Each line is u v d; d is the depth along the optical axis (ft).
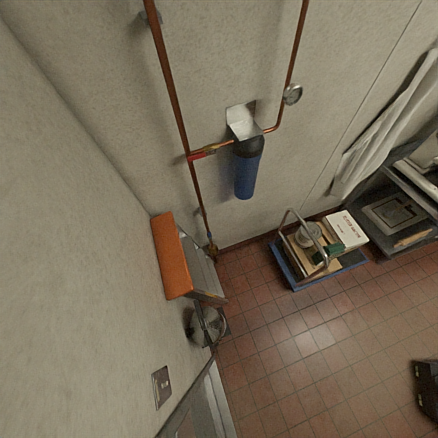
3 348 0.615
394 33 2.176
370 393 4.406
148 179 2.678
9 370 0.610
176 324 2.615
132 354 1.322
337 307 5.319
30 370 0.669
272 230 6.184
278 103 2.401
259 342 5.033
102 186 1.797
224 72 1.897
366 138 3.446
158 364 1.660
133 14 1.379
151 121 2.041
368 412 4.255
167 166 2.607
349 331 5.024
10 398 0.589
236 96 2.139
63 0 1.227
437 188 3.967
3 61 1.072
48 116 1.320
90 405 0.857
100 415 0.890
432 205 3.962
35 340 0.721
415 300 5.280
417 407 4.244
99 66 1.543
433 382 4.007
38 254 0.863
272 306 5.438
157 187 2.864
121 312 1.369
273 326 5.193
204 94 2.003
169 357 1.961
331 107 2.760
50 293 0.854
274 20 1.693
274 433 4.188
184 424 1.914
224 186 3.413
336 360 4.744
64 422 0.721
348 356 4.768
